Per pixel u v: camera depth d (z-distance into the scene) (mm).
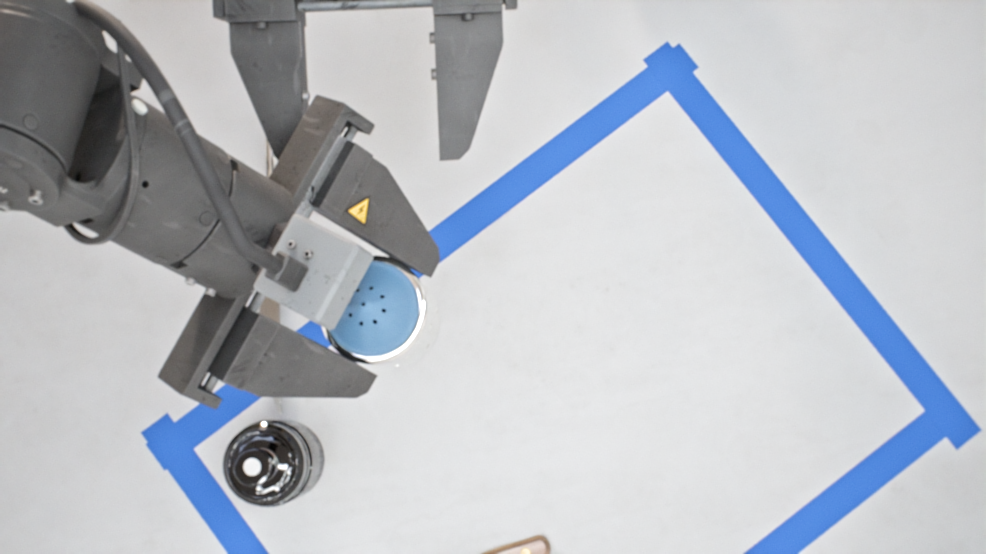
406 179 868
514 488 843
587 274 860
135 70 517
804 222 863
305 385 599
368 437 848
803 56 877
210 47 879
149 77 456
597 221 864
